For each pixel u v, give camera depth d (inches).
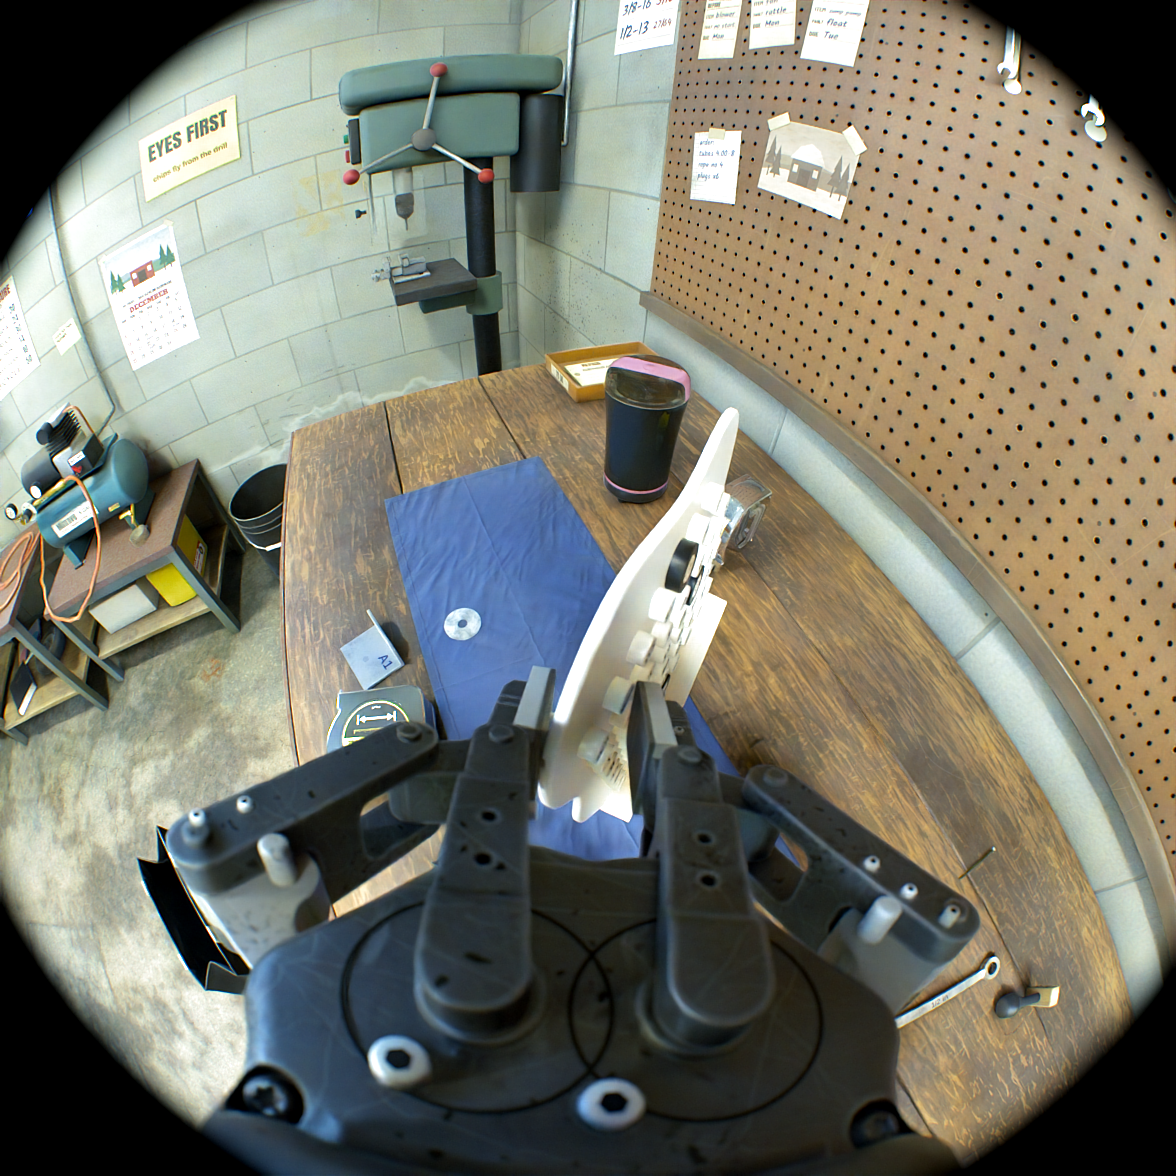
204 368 41.85
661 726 4.28
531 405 28.14
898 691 17.02
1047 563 12.31
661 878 2.30
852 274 15.83
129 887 27.90
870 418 18.50
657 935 1.97
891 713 16.38
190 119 15.92
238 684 49.71
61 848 25.44
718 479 7.34
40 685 34.18
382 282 48.00
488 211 33.11
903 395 16.37
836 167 13.20
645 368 18.11
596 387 28.15
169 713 44.87
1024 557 13.28
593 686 4.54
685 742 4.33
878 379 17.23
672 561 5.86
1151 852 6.79
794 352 21.11
